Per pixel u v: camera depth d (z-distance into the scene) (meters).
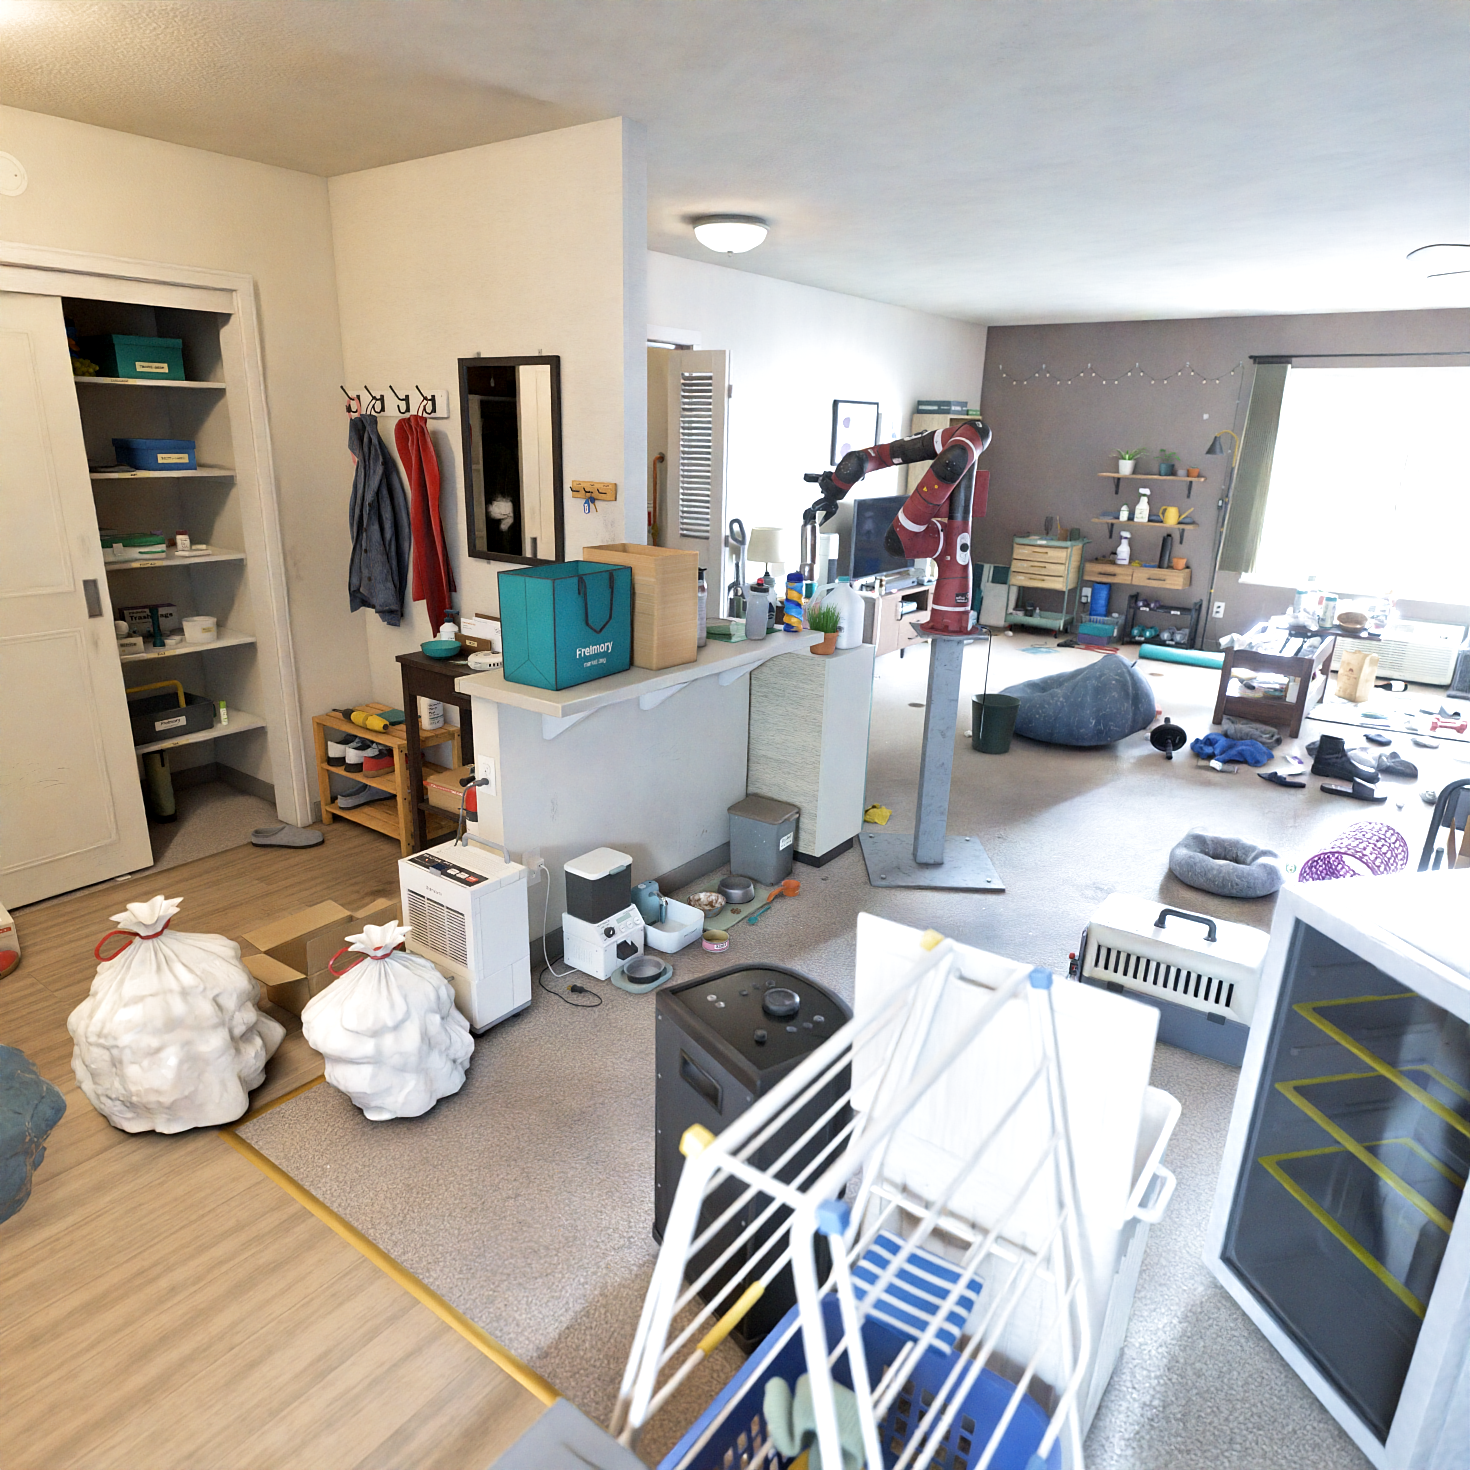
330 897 3.523
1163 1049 2.763
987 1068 1.443
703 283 5.426
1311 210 3.831
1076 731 5.193
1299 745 5.524
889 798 4.590
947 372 7.929
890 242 4.691
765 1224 1.729
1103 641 7.965
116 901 3.458
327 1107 2.453
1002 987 1.271
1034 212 3.979
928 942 1.393
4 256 2.943
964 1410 1.539
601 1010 2.884
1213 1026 2.682
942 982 1.429
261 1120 2.403
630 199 2.941
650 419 5.866
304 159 3.418
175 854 3.836
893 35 2.221
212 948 2.407
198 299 3.421
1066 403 8.107
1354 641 7.105
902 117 2.804
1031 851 4.046
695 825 3.668
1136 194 3.641
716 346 5.619
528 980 2.814
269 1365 1.784
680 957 3.181
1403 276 5.322
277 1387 1.744
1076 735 5.209
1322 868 3.741
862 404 6.939
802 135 3.000
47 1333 1.836
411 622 3.994
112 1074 2.258
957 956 1.421
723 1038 1.743
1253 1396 1.769
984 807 4.507
